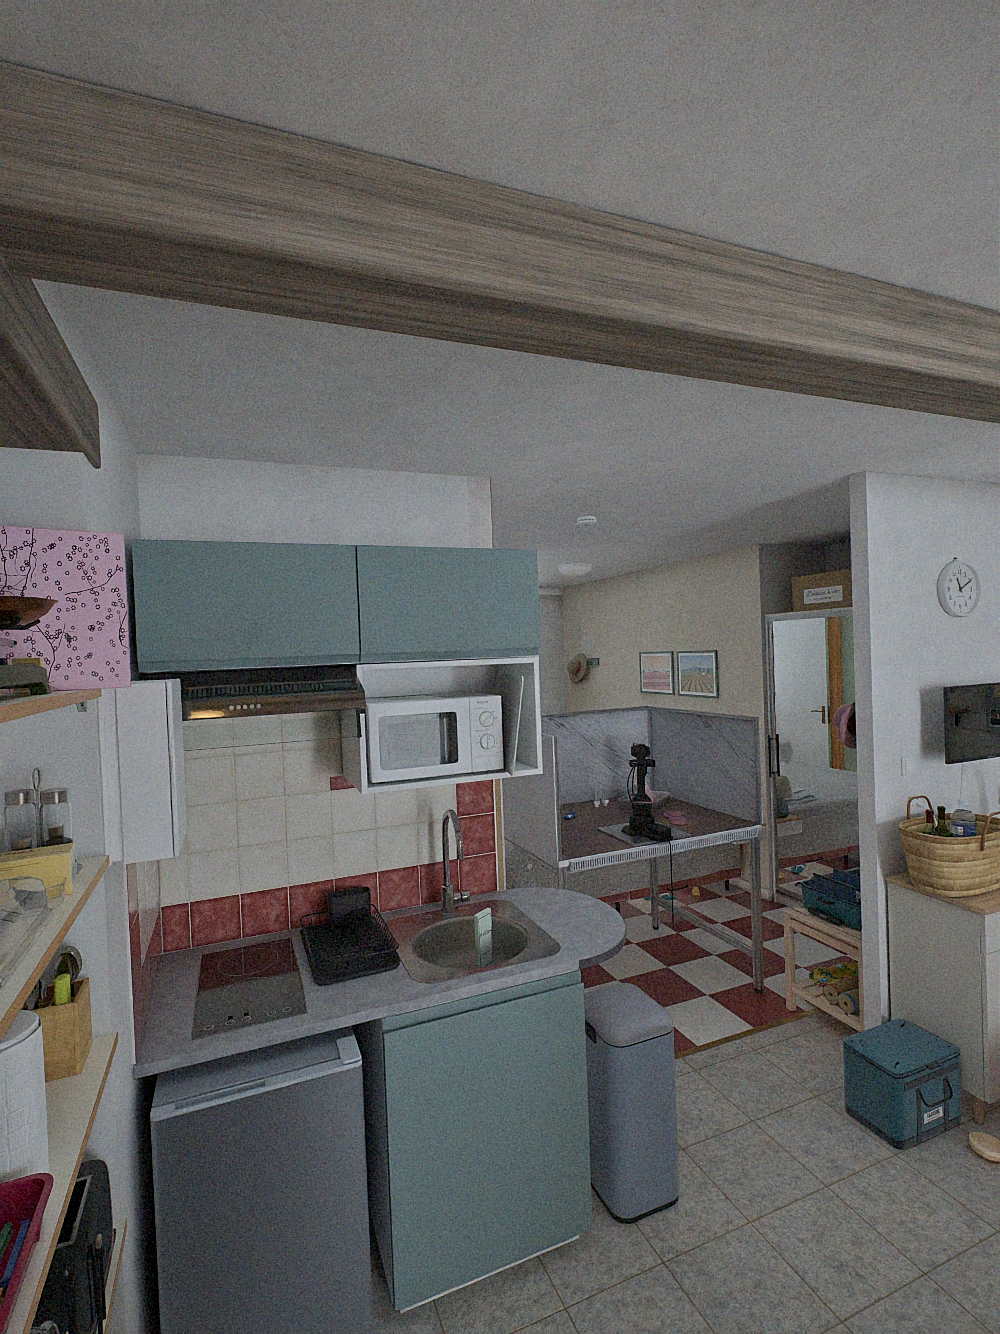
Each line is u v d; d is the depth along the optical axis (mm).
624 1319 1780
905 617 2773
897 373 1298
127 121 773
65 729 1296
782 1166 2278
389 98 803
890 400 1445
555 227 986
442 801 2488
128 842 1355
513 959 1999
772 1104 2585
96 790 1317
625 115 842
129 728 1355
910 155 932
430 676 2459
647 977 3612
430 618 2055
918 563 2803
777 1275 1887
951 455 2502
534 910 2375
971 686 2730
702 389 1759
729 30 731
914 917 2611
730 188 985
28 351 918
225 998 1829
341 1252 1623
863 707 2740
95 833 1316
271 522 2262
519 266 964
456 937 2329
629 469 2526
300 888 2294
